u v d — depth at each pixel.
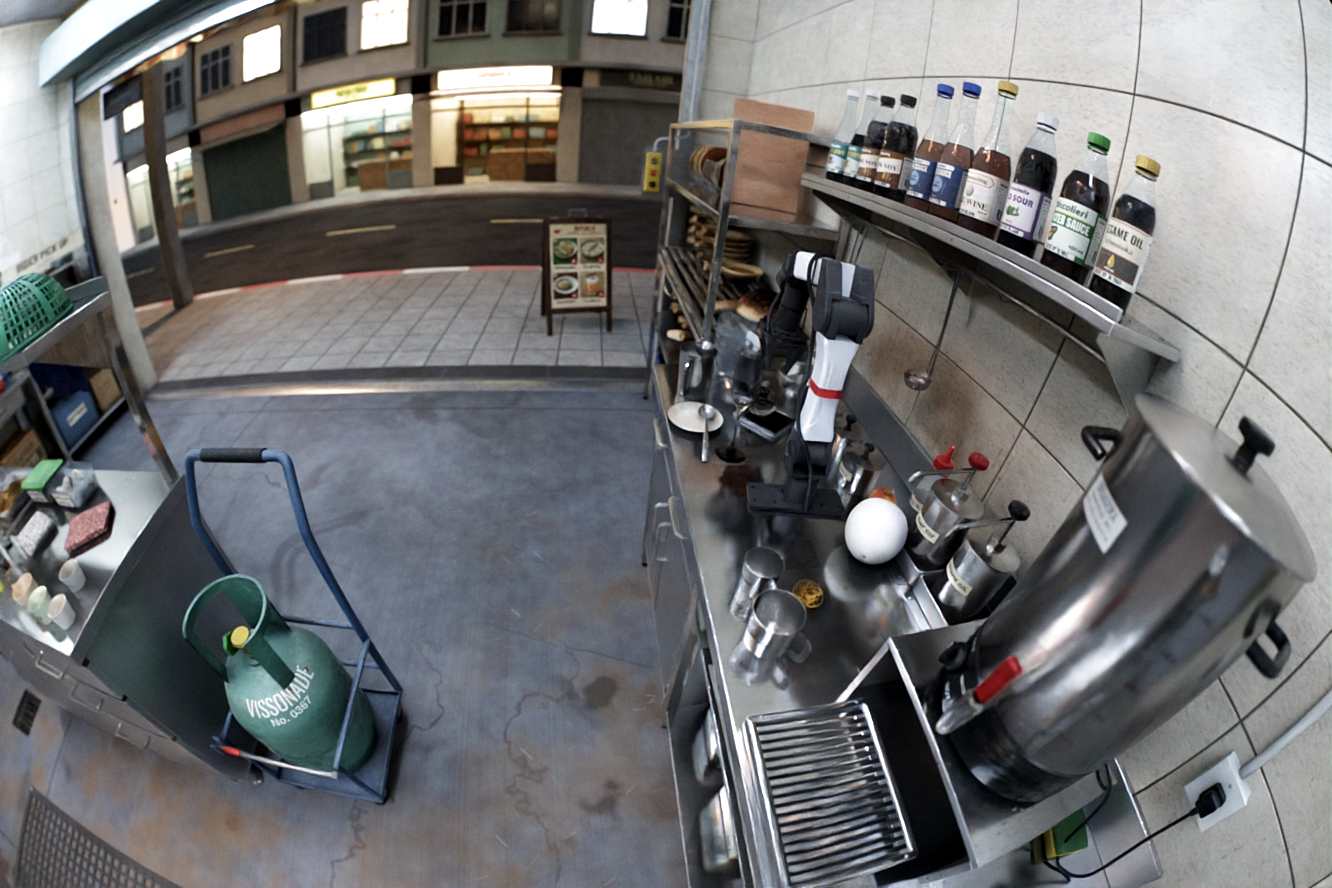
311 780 0.969
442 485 2.150
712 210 1.290
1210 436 0.215
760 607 0.696
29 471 0.704
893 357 1.097
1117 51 0.313
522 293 4.296
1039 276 0.438
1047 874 0.354
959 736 0.416
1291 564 0.119
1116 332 0.346
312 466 2.154
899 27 0.820
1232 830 0.153
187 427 2.298
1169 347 0.360
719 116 2.078
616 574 1.846
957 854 0.413
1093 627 0.276
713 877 0.899
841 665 0.660
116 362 0.607
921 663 0.528
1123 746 0.259
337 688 0.908
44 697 0.774
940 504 0.725
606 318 3.626
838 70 1.159
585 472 2.317
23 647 0.460
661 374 1.335
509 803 1.127
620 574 1.848
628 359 3.320
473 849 1.000
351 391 2.739
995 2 0.505
